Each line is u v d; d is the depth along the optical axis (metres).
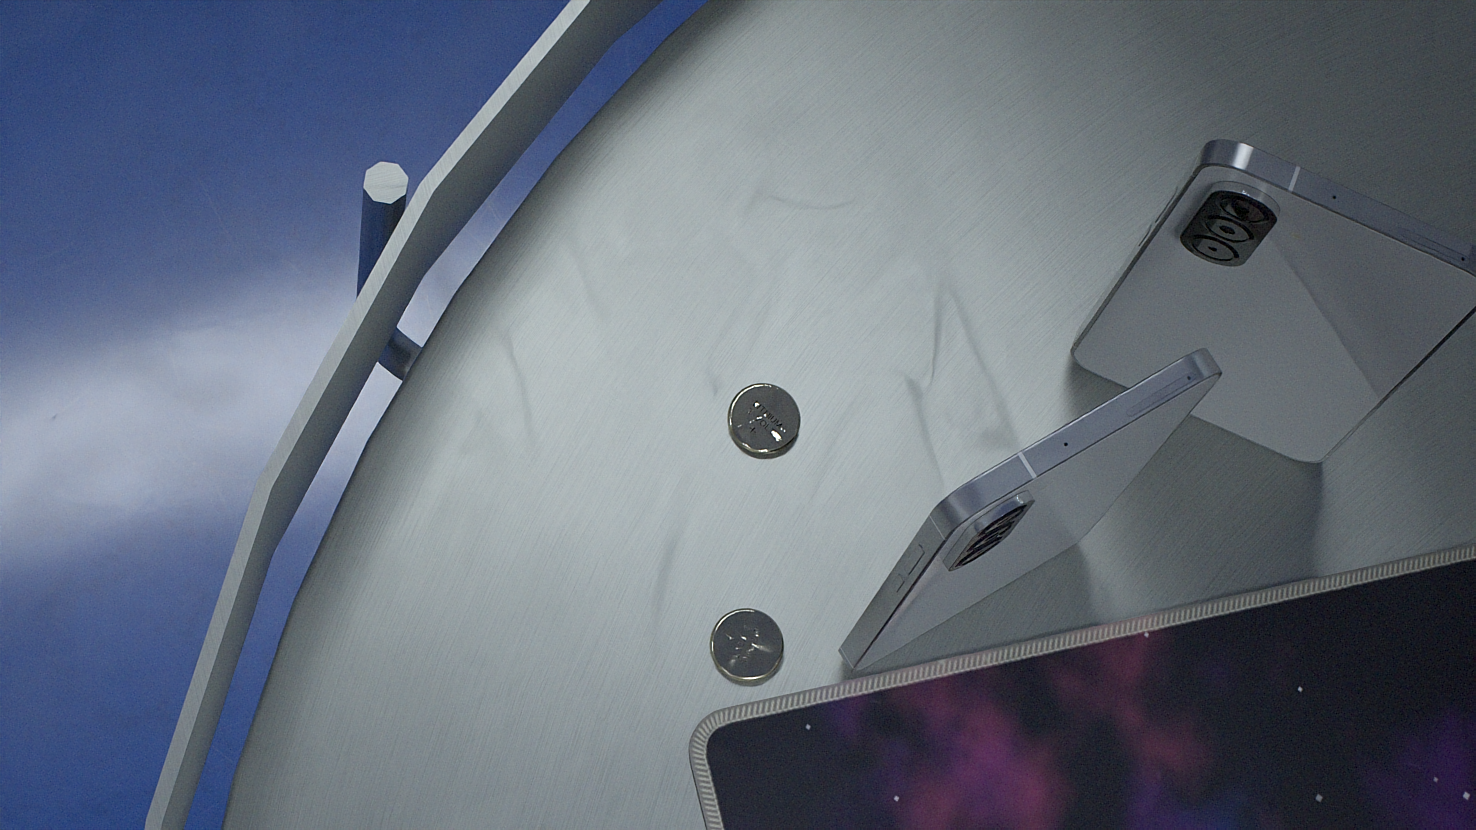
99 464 1.662
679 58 0.983
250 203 1.691
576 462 0.959
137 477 1.662
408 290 0.955
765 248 0.973
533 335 0.965
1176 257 0.874
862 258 0.974
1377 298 0.846
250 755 0.939
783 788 0.942
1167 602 0.959
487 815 0.939
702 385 0.965
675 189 0.975
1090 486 0.863
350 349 0.902
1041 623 0.956
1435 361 0.977
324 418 0.919
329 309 1.682
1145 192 0.982
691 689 0.948
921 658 0.953
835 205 0.977
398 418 0.959
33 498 1.657
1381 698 0.955
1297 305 0.870
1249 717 0.952
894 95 0.984
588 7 0.921
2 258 1.680
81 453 1.663
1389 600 0.960
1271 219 0.824
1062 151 0.983
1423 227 0.812
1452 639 0.959
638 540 0.955
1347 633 0.958
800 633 0.952
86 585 1.651
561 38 0.917
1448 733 0.954
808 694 0.947
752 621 0.949
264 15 1.710
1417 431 0.973
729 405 0.964
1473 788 0.951
